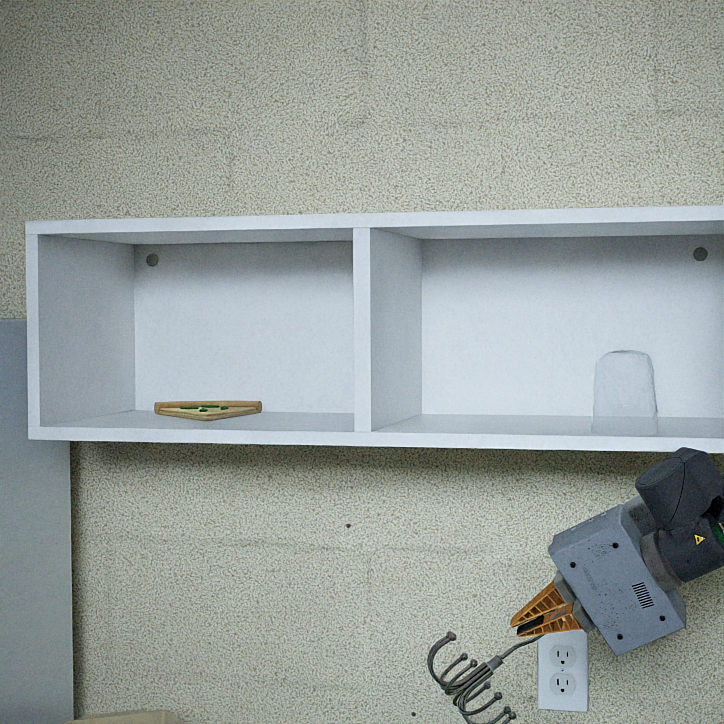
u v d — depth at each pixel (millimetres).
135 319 2070
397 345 1814
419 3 1959
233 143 2033
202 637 2075
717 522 1431
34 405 1783
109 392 1986
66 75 2093
